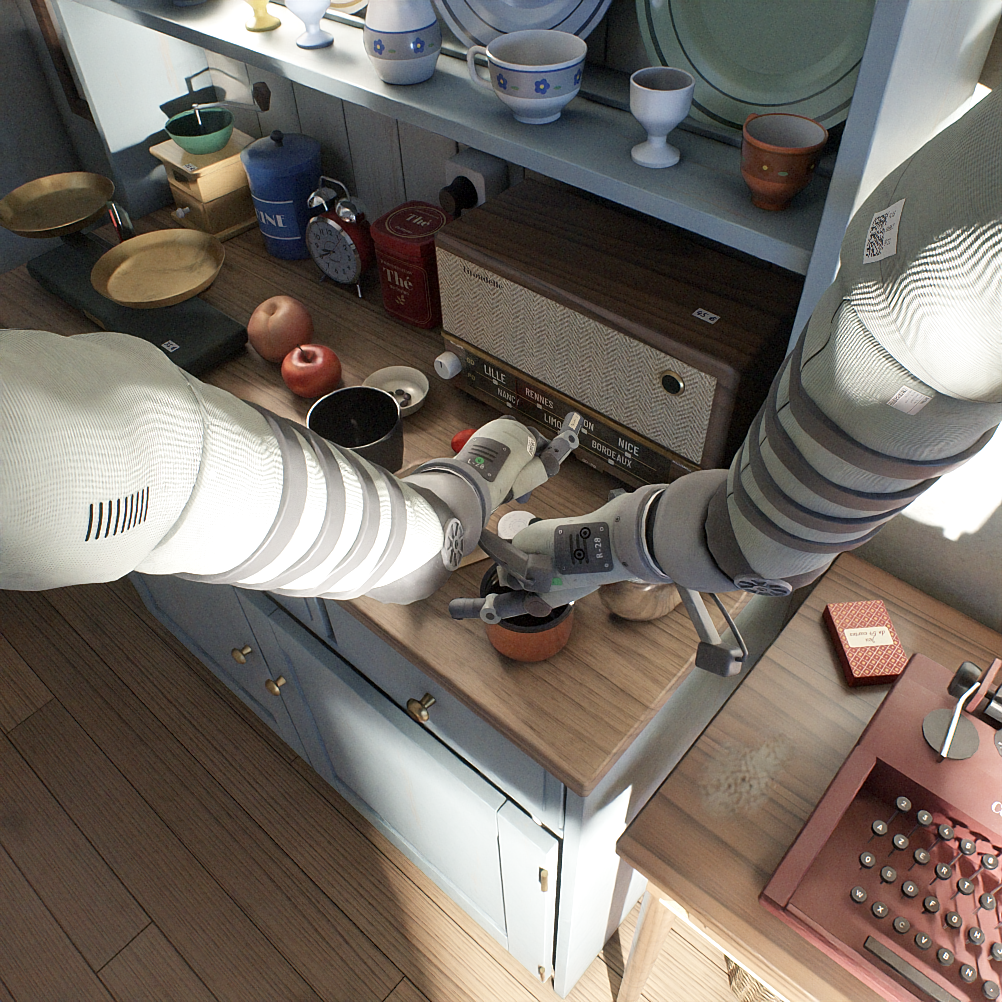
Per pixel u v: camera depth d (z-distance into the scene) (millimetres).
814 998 684
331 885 1466
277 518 343
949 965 659
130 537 263
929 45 506
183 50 1247
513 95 709
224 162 1200
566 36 734
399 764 1080
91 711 1705
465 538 547
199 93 1299
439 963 1378
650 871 758
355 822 1541
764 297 769
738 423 773
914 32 476
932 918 698
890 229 232
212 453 299
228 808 1563
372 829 1531
